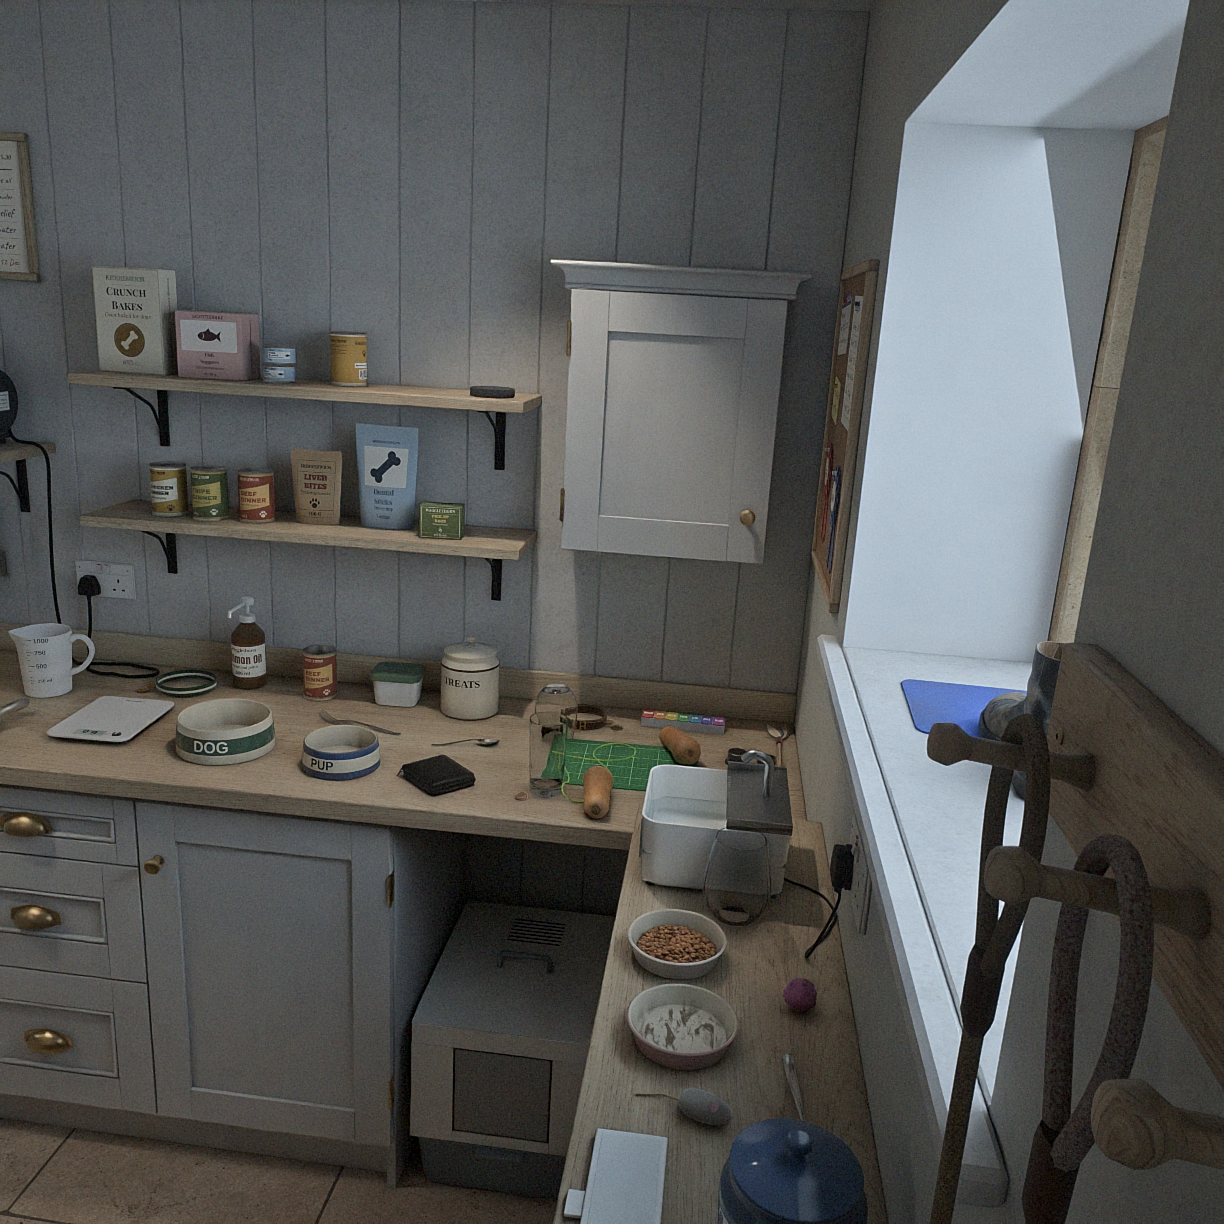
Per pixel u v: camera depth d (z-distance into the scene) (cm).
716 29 206.5
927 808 109.8
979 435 153.1
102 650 256.5
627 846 187.3
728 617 237.1
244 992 209.9
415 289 226.4
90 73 222.8
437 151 218.6
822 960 134.4
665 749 221.7
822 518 202.3
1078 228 144.5
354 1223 211.3
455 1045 210.0
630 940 131.5
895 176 148.8
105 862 204.9
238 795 194.0
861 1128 106.6
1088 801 50.0
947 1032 74.9
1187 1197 41.4
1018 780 113.8
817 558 205.3
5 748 205.7
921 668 155.1
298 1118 215.5
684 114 211.2
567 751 218.0
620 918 141.2
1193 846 39.1
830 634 182.4
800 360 220.8
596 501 215.5
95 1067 219.4
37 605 257.0
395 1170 218.6
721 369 206.5
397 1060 212.9
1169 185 51.5
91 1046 218.0
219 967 209.1
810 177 211.4
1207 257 46.6
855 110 207.3
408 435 226.0
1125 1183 47.1
